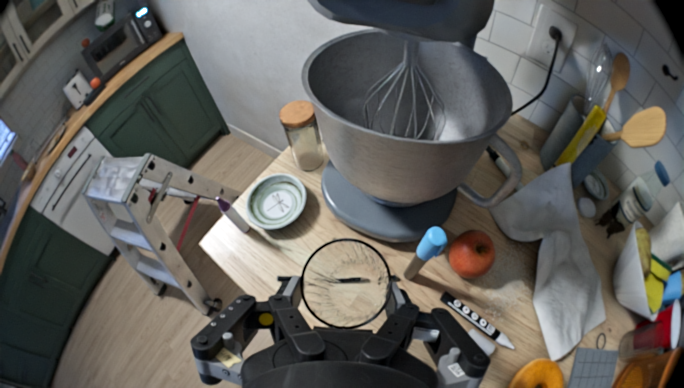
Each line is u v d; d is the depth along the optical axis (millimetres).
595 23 167
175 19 986
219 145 1798
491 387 221
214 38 959
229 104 1459
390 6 103
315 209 383
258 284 332
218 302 1151
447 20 96
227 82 1241
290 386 51
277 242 362
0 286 405
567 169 274
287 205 381
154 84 1123
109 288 1273
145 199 724
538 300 264
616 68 181
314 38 675
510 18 302
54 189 781
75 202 947
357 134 193
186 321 1155
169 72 1165
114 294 1249
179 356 1050
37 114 744
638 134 140
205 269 1306
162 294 1214
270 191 396
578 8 176
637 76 149
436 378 80
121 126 1070
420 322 131
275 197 391
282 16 659
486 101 243
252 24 758
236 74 1117
